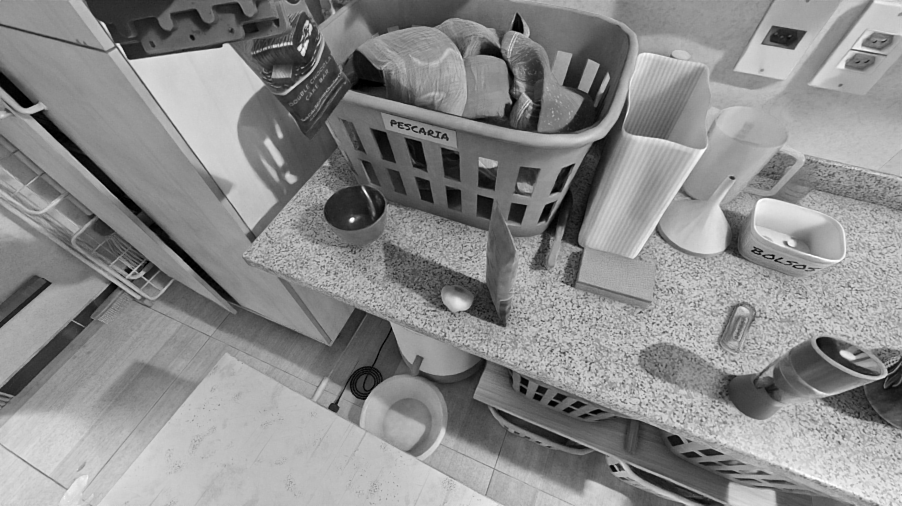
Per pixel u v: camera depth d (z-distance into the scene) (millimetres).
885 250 638
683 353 545
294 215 704
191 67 627
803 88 613
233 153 754
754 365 533
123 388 1412
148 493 452
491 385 971
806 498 822
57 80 636
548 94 523
